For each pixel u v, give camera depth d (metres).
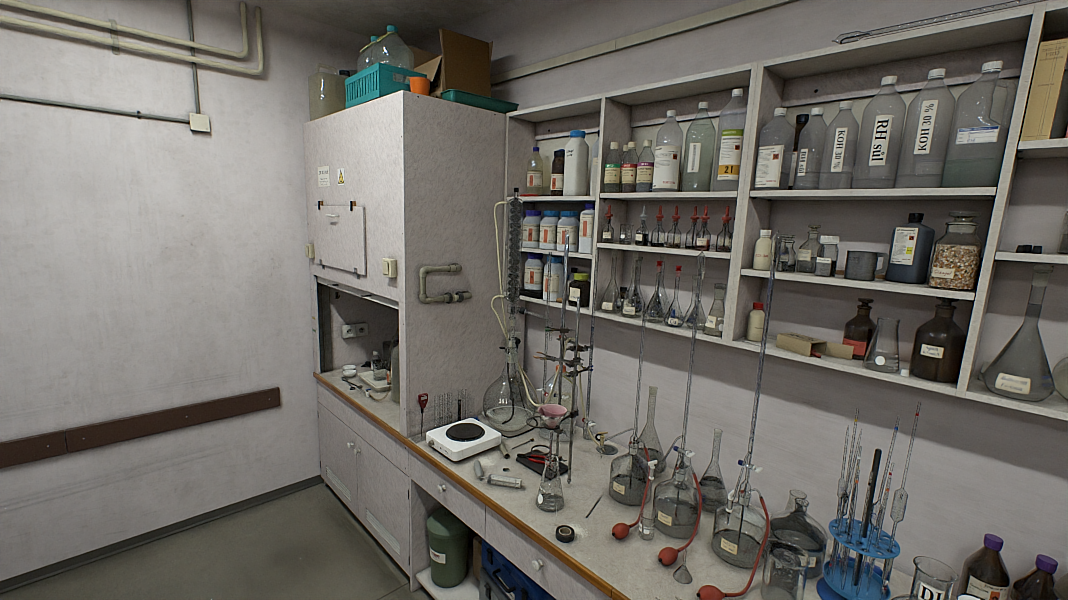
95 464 2.381
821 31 1.485
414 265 2.068
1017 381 1.105
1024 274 1.214
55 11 2.016
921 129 1.185
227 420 2.764
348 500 2.824
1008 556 1.286
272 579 2.358
